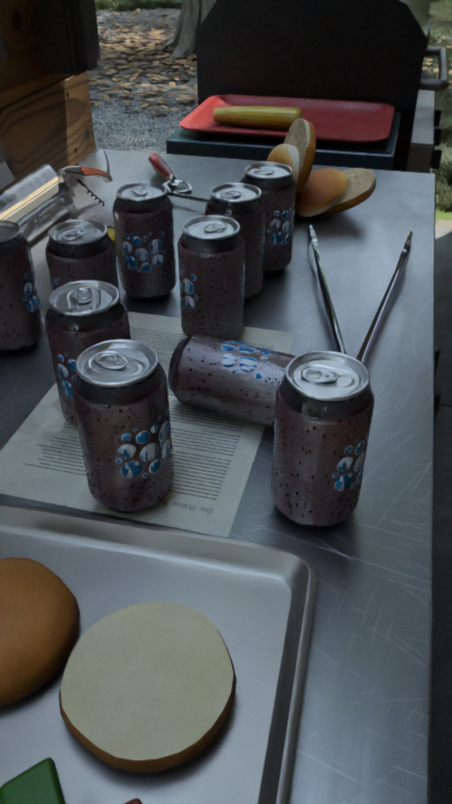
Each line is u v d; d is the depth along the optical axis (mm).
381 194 1052
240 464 547
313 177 974
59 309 506
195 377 562
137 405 437
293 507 475
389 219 969
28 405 613
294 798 343
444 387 2170
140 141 4442
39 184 916
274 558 453
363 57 1425
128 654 385
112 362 451
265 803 337
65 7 961
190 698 364
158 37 7634
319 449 434
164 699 363
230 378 552
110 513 504
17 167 993
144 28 8269
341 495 463
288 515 482
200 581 451
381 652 410
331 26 1406
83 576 455
